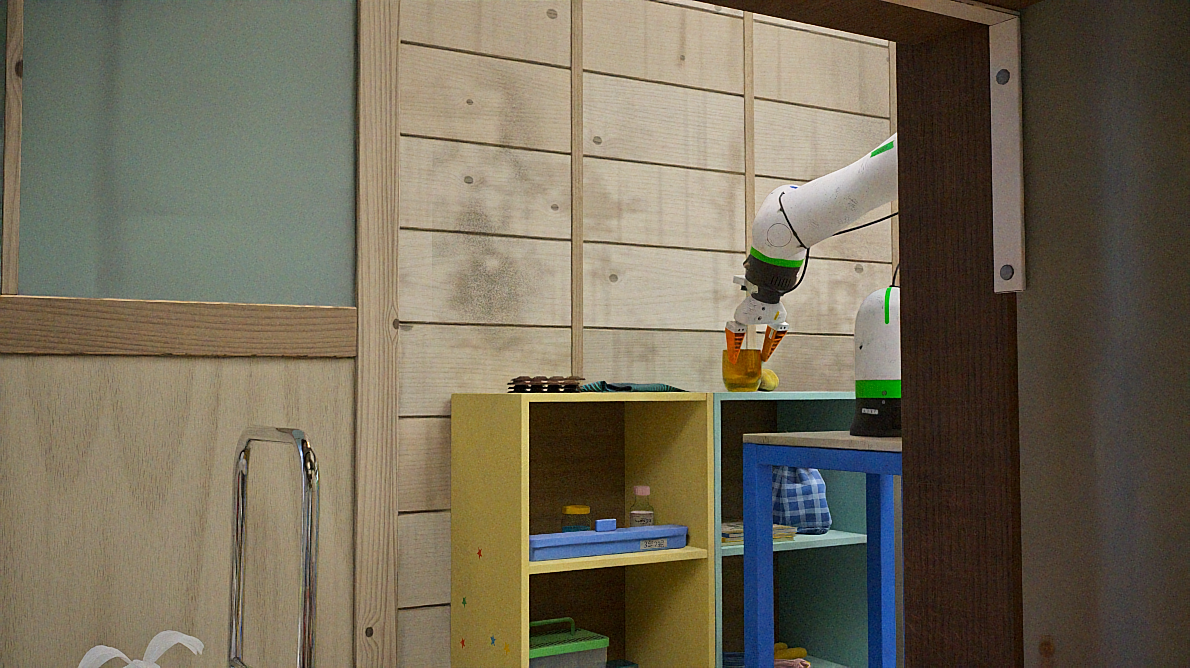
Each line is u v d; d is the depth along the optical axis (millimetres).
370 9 2137
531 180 2382
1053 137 586
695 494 2238
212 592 1962
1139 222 537
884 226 2883
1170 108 532
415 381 2235
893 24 614
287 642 2022
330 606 2064
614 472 2442
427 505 2237
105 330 1883
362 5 2129
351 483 2093
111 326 1888
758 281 2243
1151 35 536
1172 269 529
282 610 2020
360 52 2124
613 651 2423
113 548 1886
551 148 2410
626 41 2516
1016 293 595
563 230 2416
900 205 661
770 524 2076
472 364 2298
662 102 2557
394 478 2122
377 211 2127
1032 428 587
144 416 1918
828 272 2783
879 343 1968
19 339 1819
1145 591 530
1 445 1810
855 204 2029
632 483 2429
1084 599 572
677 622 2280
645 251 2518
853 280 2823
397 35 2162
